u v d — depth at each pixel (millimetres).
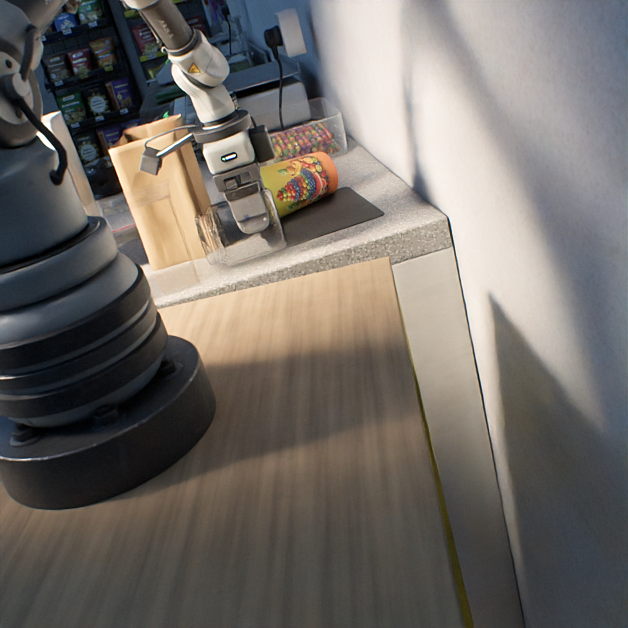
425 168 950
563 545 851
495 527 1110
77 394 515
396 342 627
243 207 871
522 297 730
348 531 437
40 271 491
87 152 5930
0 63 478
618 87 444
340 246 909
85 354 511
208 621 403
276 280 903
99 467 519
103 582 452
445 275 936
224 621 400
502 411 938
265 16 2335
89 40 5862
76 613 434
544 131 564
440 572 392
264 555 437
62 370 507
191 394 561
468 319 967
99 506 524
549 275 643
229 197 862
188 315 797
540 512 905
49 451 519
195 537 468
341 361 622
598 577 761
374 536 428
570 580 866
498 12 582
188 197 972
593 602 804
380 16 941
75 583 458
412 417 524
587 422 660
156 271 1004
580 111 499
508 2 558
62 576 467
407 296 939
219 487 508
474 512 1092
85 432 530
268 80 1599
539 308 692
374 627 371
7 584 474
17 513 543
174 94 2620
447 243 919
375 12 960
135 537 483
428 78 818
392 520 436
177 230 995
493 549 1126
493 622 1186
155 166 895
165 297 906
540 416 789
